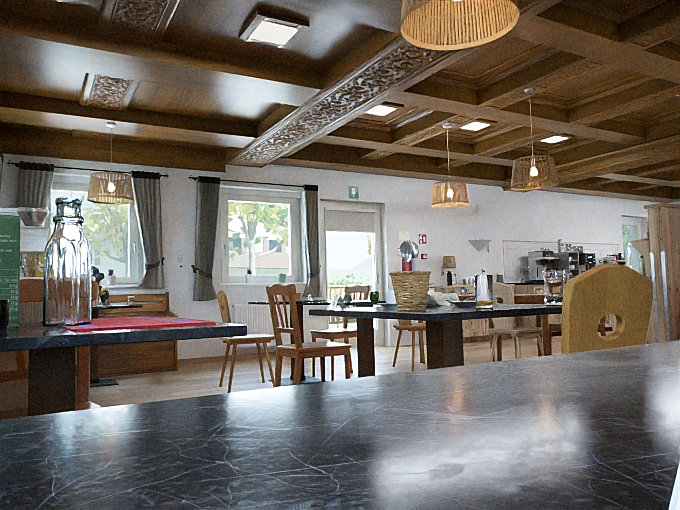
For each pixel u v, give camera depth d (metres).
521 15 3.422
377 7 3.334
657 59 4.610
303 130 5.663
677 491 0.128
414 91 5.249
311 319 7.506
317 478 0.180
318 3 3.269
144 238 6.421
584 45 4.304
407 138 6.771
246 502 0.161
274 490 0.171
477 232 9.128
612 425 0.238
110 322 1.357
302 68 4.556
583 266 9.841
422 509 0.152
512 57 4.965
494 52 4.850
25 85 4.752
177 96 5.112
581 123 6.350
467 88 5.578
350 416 0.270
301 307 5.114
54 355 1.268
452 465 0.190
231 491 0.171
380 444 0.219
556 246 10.047
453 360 1.924
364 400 0.309
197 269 6.714
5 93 4.875
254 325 6.990
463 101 5.552
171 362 6.092
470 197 9.109
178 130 5.676
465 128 6.966
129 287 6.348
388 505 0.156
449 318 1.478
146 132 5.714
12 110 4.948
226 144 6.249
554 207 10.114
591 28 4.108
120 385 5.165
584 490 0.163
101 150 6.315
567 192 10.224
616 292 1.398
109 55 3.888
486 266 9.172
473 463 0.192
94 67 4.081
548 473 0.179
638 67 4.769
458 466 0.189
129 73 4.208
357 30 3.923
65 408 1.271
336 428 0.247
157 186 6.493
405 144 7.048
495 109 5.779
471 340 8.430
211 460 0.204
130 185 5.484
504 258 9.376
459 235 8.929
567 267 9.593
